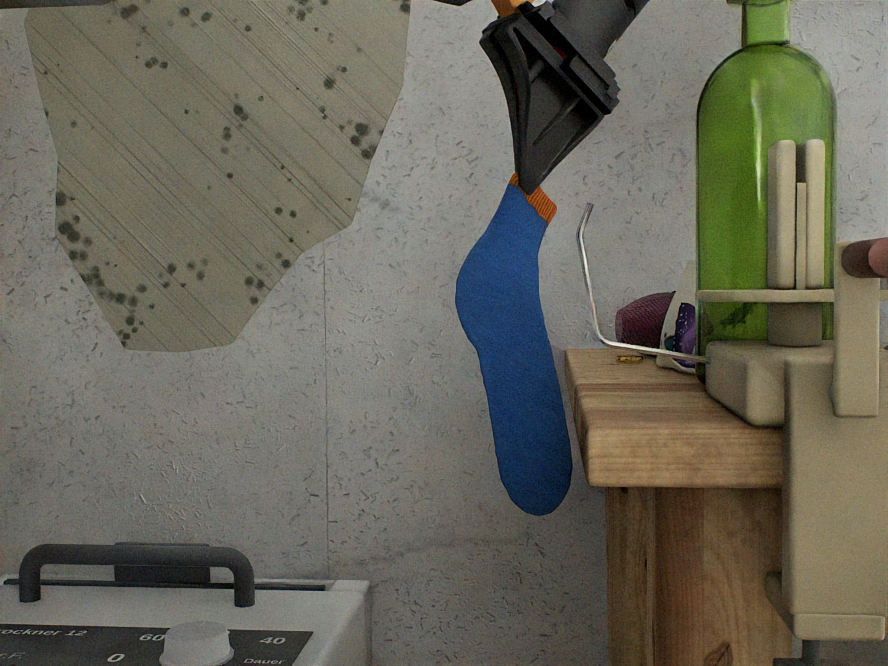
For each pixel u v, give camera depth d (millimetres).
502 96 945
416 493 972
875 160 914
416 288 962
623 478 429
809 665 443
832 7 912
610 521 835
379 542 978
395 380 969
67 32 984
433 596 975
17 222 1000
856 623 400
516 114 751
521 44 730
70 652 656
